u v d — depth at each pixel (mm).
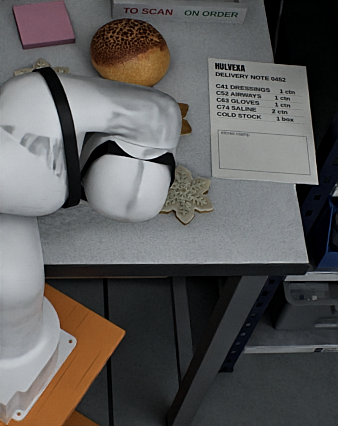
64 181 763
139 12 1330
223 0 1381
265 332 1949
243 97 1294
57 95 735
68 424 1916
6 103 735
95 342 1168
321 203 1402
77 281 2104
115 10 1323
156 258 1143
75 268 1128
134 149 785
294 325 1929
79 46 1303
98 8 1345
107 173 789
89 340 1168
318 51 1498
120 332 1179
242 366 2052
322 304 1811
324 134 1410
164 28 1343
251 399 2015
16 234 916
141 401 1977
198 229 1173
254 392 2024
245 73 1318
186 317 1887
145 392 1989
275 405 2015
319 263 1619
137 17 1340
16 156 733
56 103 733
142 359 2027
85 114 744
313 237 1652
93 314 1187
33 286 919
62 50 1295
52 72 748
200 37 1344
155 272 1155
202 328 2087
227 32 1357
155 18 1344
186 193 1183
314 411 2021
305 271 1186
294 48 1494
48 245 1131
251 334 1942
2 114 736
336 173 1328
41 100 731
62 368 1143
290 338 1950
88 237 1144
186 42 1335
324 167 1310
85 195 866
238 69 1320
